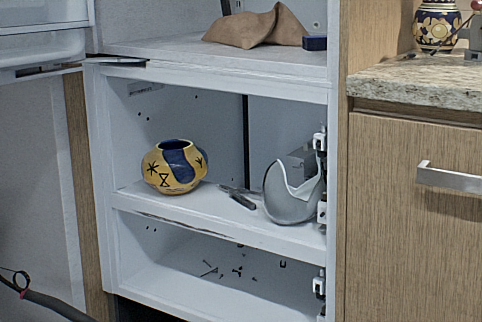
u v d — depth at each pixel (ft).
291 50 3.727
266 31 3.827
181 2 4.570
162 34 4.402
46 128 3.905
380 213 2.925
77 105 3.940
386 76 2.804
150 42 4.004
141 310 4.664
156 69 3.627
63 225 4.039
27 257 4.332
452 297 2.831
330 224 3.243
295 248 3.397
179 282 4.297
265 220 3.660
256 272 4.461
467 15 4.562
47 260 4.218
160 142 4.089
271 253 4.768
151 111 4.370
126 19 4.037
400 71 2.957
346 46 2.822
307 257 3.369
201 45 3.893
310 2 4.914
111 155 4.052
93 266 4.234
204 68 3.448
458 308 2.828
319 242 3.374
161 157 3.896
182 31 4.620
